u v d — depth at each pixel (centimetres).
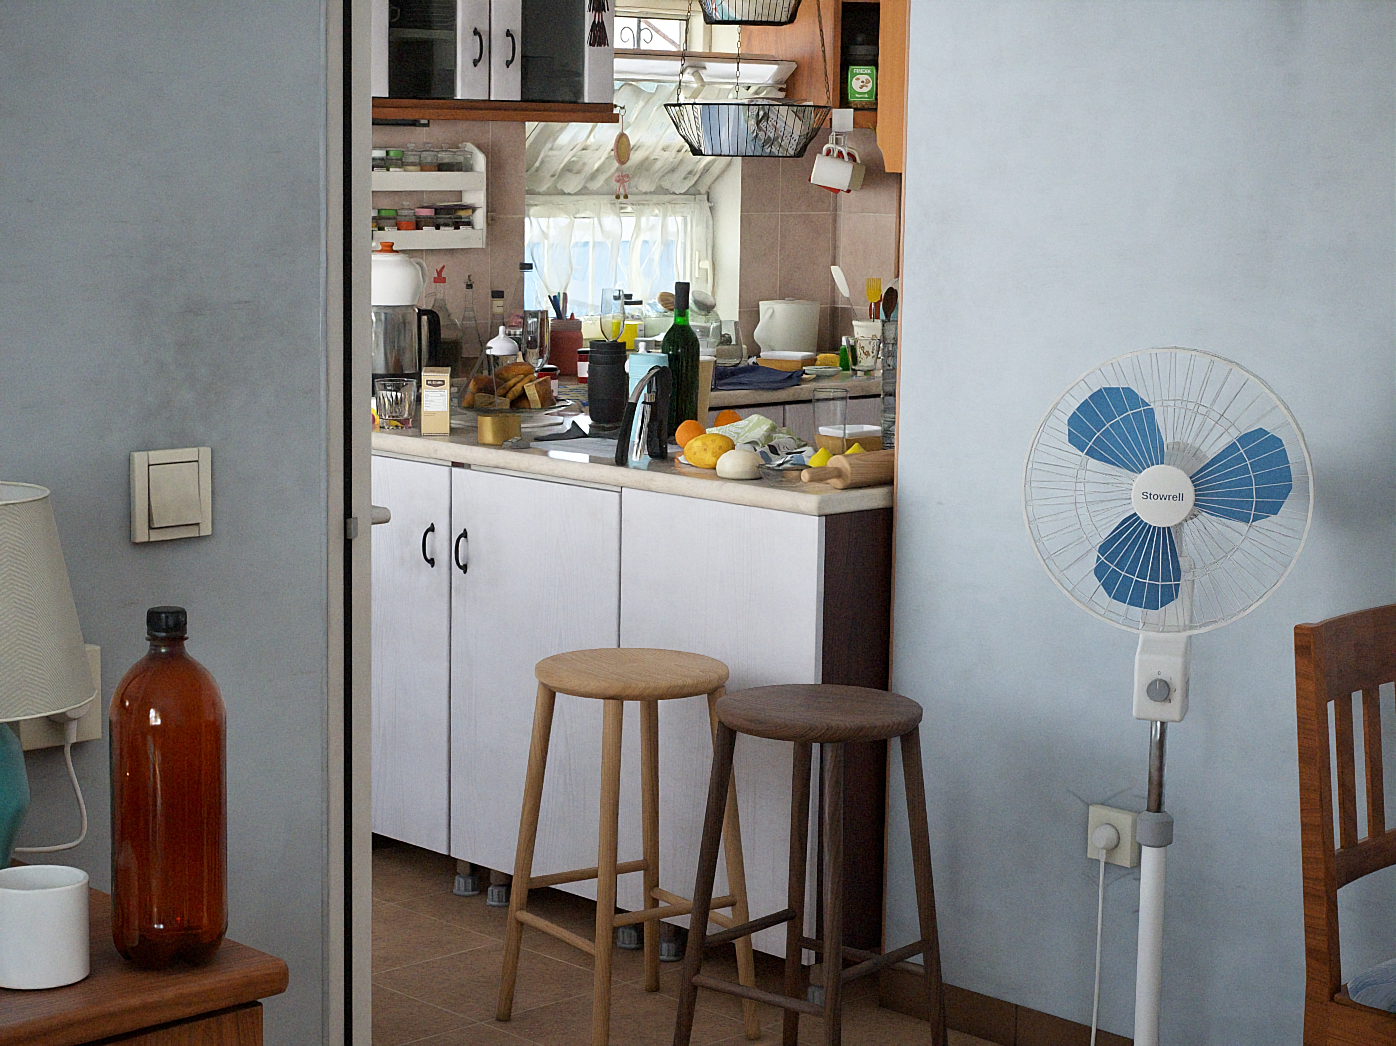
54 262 240.3
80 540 245.3
